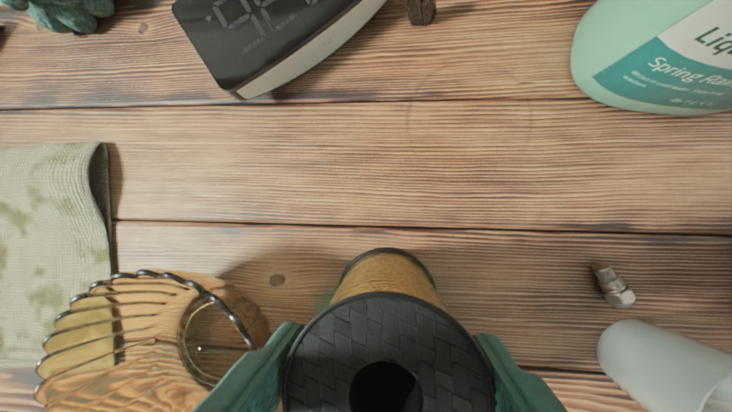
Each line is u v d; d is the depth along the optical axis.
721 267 0.169
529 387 0.077
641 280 0.174
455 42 0.187
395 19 0.191
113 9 0.207
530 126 0.181
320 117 0.196
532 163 0.181
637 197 0.174
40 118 0.219
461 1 0.187
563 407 0.071
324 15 0.166
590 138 0.177
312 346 0.092
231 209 0.202
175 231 0.207
